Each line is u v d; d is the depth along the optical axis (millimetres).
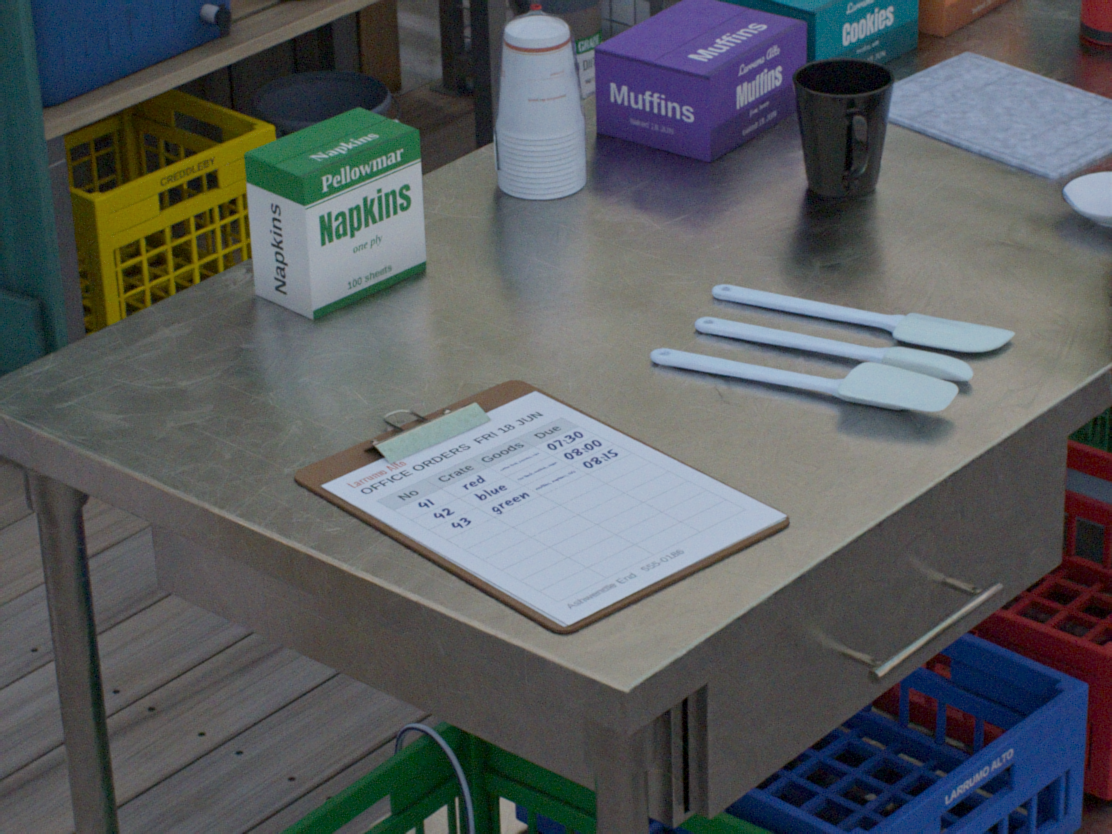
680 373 2608
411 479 2459
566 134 2892
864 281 2745
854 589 2411
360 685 3808
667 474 2453
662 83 2970
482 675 2439
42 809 3605
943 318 2679
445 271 2789
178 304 2749
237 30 4519
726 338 2660
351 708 3765
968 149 2981
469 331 2686
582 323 2693
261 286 2750
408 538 2384
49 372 2646
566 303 2727
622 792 2302
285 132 4796
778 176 2942
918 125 3024
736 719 2338
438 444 2507
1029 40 3212
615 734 2271
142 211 4438
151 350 2675
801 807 3112
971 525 2518
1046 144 2976
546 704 2401
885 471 2456
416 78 5461
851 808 3108
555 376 2610
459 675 2457
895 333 2640
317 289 2705
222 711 3768
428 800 2989
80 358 2666
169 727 3742
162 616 3959
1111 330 2650
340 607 2380
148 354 2668
